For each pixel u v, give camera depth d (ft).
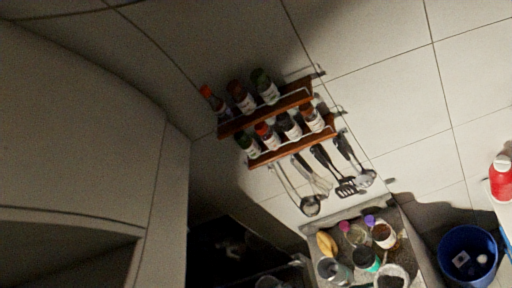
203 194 3.211
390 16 2.841
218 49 2.252
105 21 1.736
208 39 2.150
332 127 3.207
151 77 2.091
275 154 3.045
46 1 1.595
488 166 5.418
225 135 2.558
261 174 3.451
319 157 3.536
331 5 2.517
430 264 5.915
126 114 1.940
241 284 4.308
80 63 1.784
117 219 1.668
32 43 1.639
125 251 1.736
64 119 1.616
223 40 2.227
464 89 3.911
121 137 1.854
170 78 2.176
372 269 4.227
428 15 3.002
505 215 5.302
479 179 5.614
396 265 4.178
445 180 5.196
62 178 1.523
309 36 2.615
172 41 2.000
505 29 3.506
